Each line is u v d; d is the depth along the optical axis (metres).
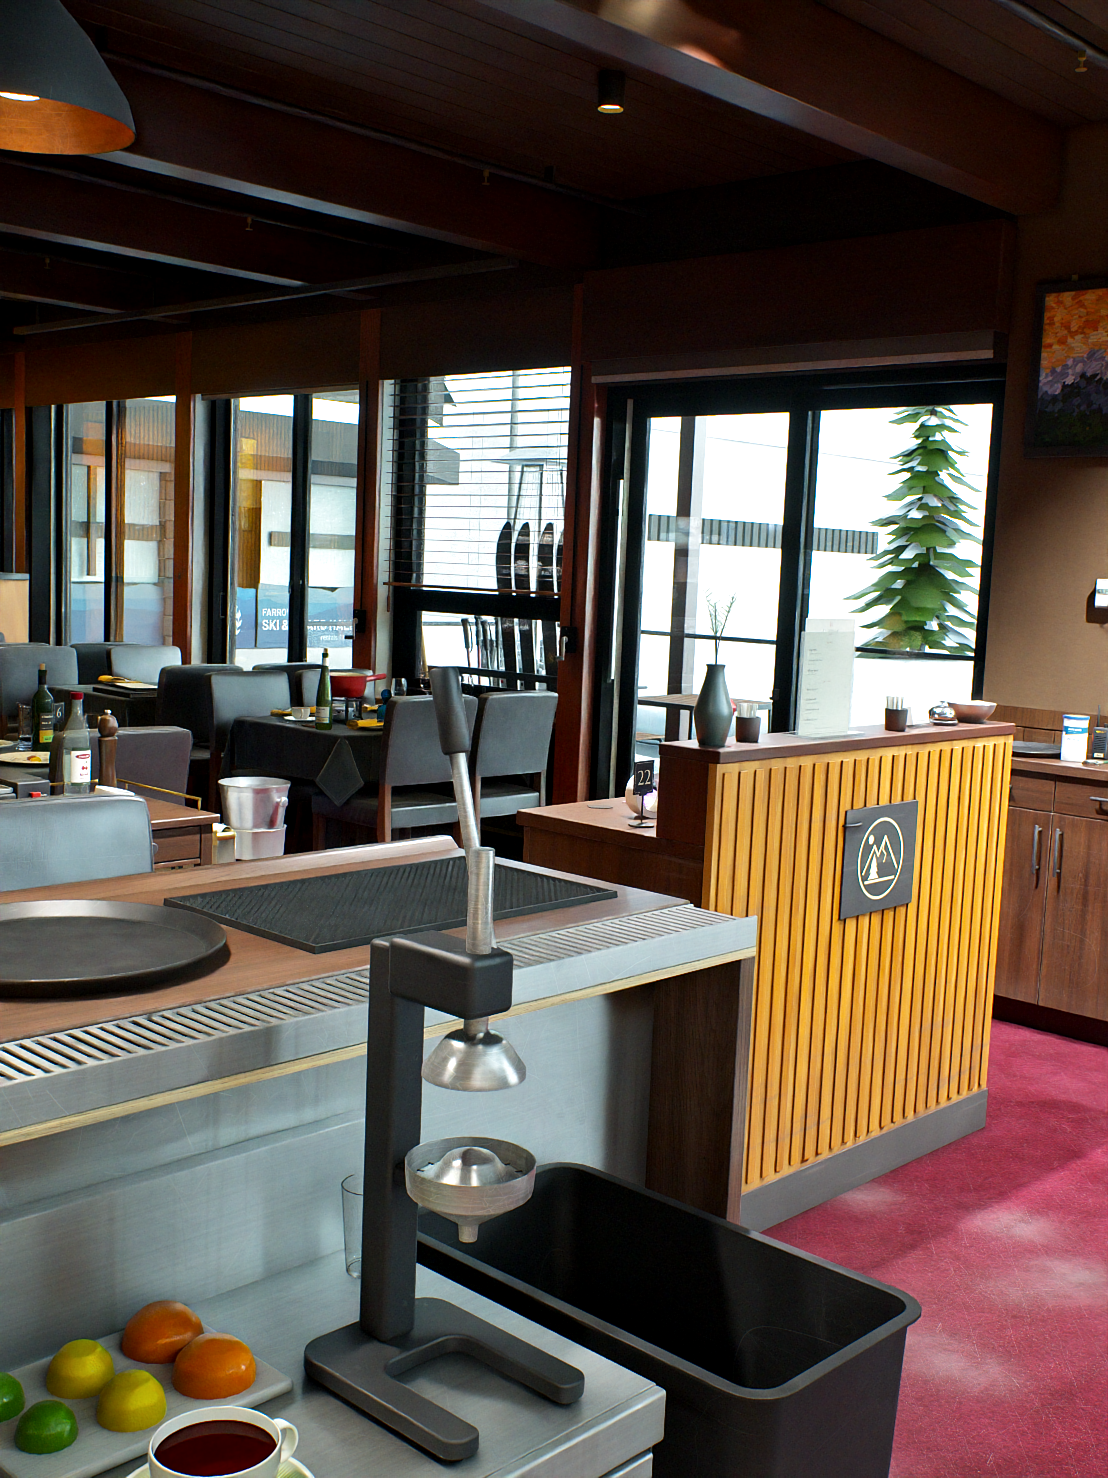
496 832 7.677
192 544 9.285
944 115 4.889
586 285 6.858
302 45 4.926
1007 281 5.580
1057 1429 2.819
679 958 1.894
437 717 1.424
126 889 1.977
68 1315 1.459
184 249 7.116
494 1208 1.333
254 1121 1.630
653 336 6.616
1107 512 5.418
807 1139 3.708
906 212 5.886
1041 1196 3.887
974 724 4.156
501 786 7.163
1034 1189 3.930
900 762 3.836
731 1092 2.011
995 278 5.538
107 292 8.710
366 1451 1.316
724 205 6.460
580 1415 1.386
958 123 4.952
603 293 6.794
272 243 7.453
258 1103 1.631
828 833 3.628
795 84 4.327
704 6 4.018
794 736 3.655
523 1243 1.924
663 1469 1.519
